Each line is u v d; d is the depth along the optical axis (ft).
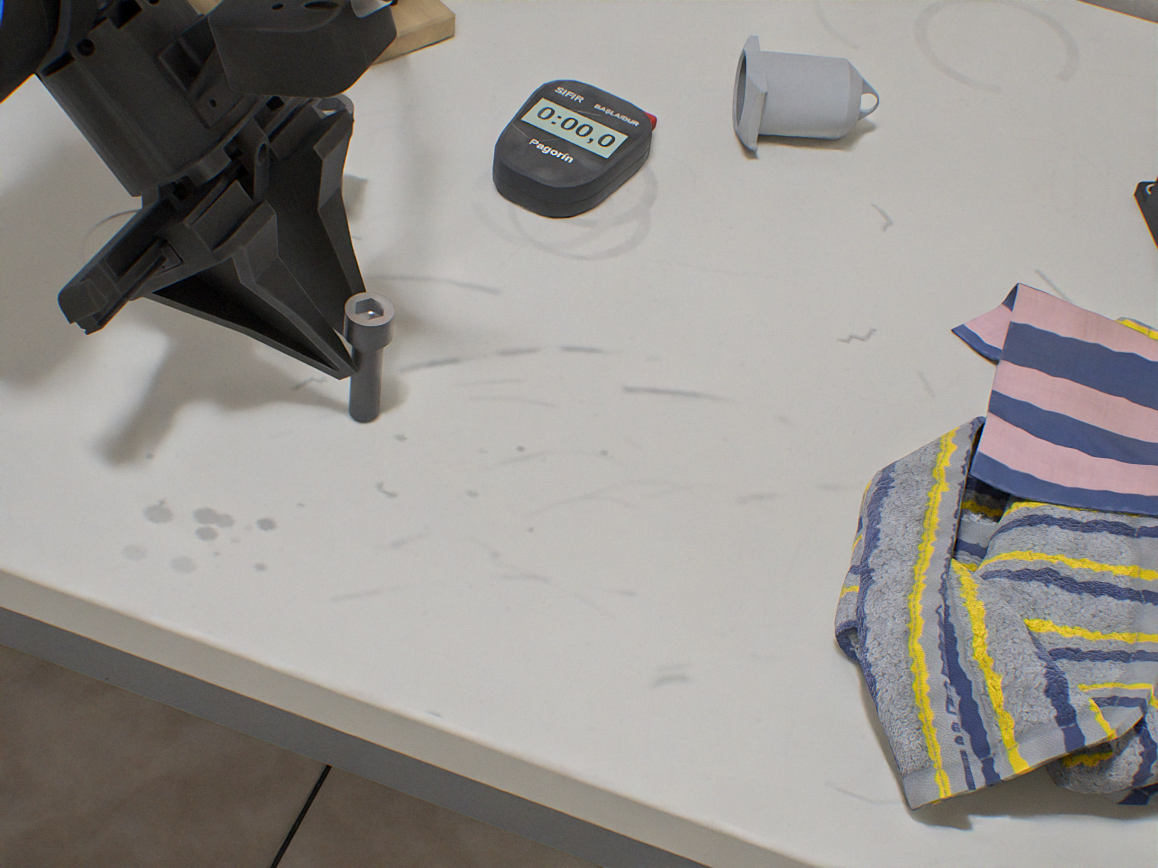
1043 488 2.687
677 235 3.066
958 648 2.442
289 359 2.815
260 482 2.666
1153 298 3.087
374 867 5.154
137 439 2.691
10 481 2.622
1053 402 2.831
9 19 2.291
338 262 2.666
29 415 2.698
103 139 2.508
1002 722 2.398
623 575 2.630
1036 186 3.230
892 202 3.168
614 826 2.464
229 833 5.173
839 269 3.055
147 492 2.635
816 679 2.556
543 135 3.089
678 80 3.309
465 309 2.915
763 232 3.091
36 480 2.628
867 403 2.879
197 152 2.499
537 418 2.793
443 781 2.589
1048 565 2.581
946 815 2.445
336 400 2.774
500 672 2.510
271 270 2.567
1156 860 2.437
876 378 2.914
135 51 2.454
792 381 2.892
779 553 2.683
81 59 2.449
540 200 3.039
